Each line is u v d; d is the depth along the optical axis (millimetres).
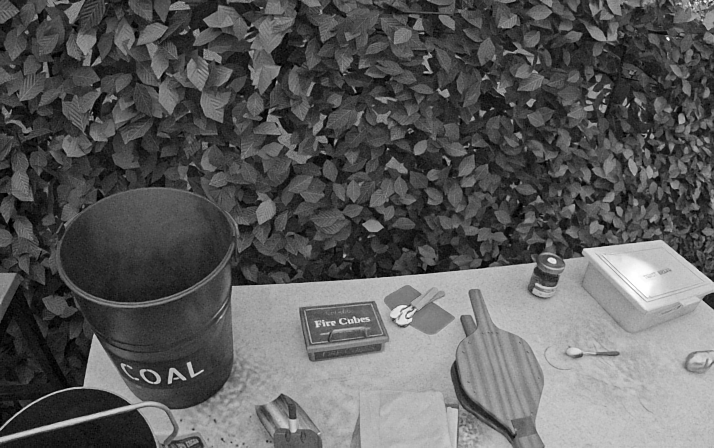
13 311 212
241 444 377
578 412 739
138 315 268
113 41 370
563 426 694
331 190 848
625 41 1312
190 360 349
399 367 657
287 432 287
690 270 1248
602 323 1031
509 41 1557
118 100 390
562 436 672
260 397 458
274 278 759
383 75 756
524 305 974
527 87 955
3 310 190
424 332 759
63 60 302
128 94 403
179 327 322
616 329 1030
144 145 482
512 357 728
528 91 1048
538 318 952
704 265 2280
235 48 652
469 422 620
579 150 1231
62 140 339
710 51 1353
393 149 939
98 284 306
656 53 1288
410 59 768
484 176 1037
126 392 305
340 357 605
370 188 888
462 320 825
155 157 544
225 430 377
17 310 225
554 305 1022
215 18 455
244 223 649
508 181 1254
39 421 109
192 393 364
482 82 948
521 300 986
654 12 1135
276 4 516
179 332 324
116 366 278
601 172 1313
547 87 1048
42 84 281
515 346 752
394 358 669
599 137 1382
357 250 1103
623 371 895
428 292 844
